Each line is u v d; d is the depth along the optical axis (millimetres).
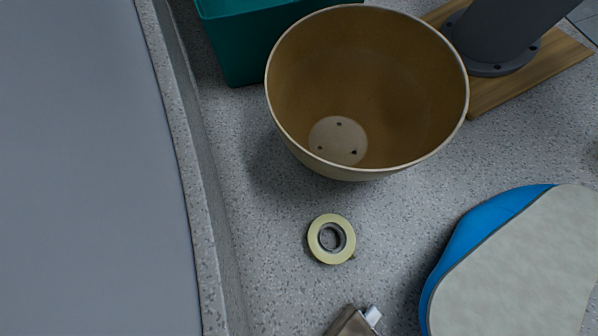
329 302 256
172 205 197
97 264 114
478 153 328
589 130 344
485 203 292
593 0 1683
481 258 238
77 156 123
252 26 278
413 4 422
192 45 373
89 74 158
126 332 120
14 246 88
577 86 368
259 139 323
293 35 239
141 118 199
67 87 136
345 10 247
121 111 175
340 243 270
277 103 252
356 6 245
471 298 221
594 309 271
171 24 365
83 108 140
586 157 330
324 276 264
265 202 291
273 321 248
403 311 258
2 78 106
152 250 153
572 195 285
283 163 311
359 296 260
